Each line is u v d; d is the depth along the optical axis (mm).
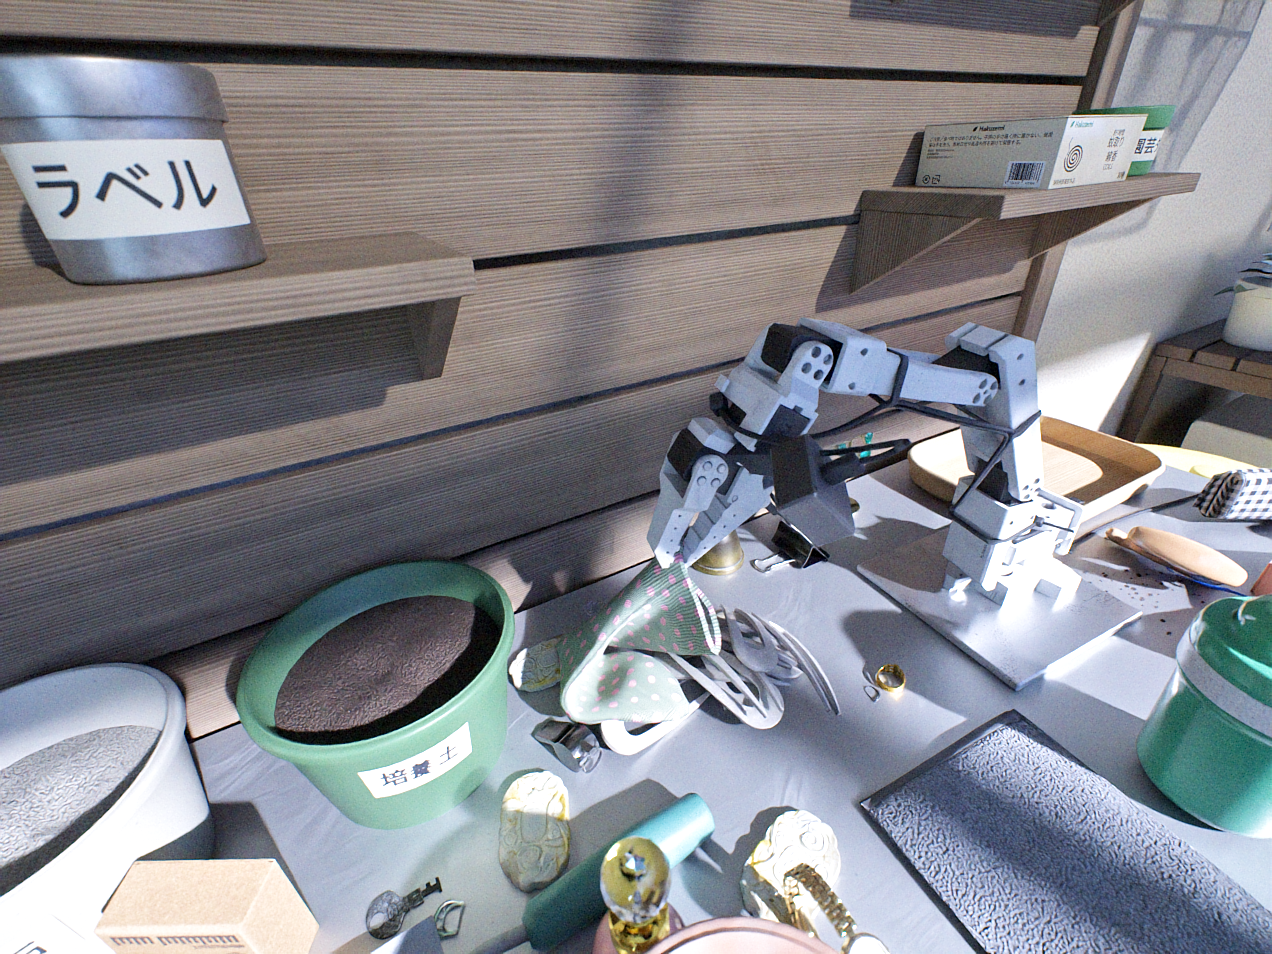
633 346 490
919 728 410
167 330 219
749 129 461
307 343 366
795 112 475
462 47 343
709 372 549
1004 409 388
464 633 401
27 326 199
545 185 399
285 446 385
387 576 426
